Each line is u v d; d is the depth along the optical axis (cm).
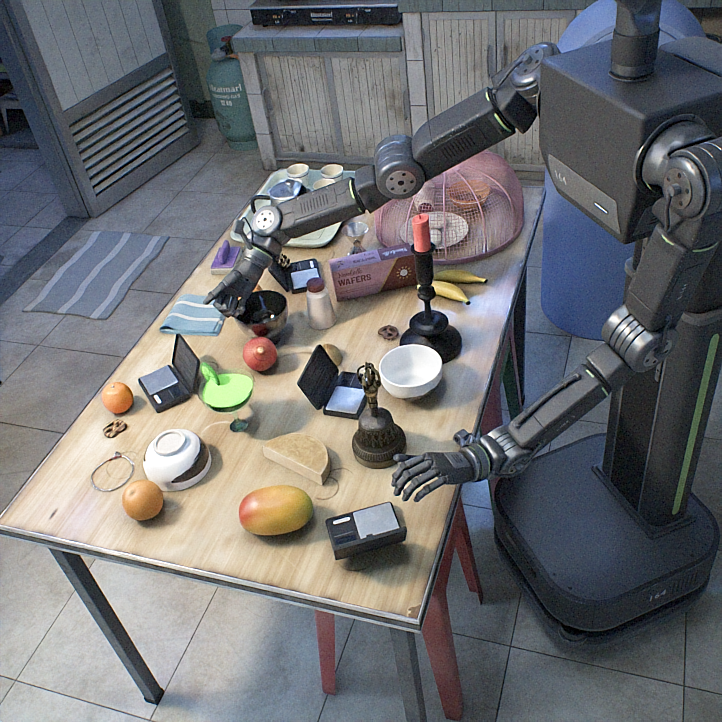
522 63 134.9
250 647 200.8
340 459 144.2
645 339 124.4
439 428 147.1
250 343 161.2
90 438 156.1
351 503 136.3
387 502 133.8
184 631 206.5
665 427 162.2
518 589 204.2
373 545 124.2
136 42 373.5
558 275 266.4
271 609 208.4
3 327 320.5
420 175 147.6
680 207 106.3
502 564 210.4
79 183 366.7
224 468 145.9
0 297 336.6
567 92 121.5
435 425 147.8
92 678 199.5
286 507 128.9
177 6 413.4
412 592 121.8
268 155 390.2
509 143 346.8
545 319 284.2
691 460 169.1
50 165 365.6
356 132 367.3
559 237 256.9
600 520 187.5
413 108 349.8
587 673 185.6
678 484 173.1
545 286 278.4
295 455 142.2
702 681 181.1
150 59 383.5
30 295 336.0
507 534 192.1
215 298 160.5
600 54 123.8
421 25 324.5
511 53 320.9
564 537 185.1
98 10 350.6
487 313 170.9
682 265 113.4
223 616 208.5
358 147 372.3
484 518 222.2
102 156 372.9
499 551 202.7
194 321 180.1
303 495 131.3
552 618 185.4
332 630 171.7
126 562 135.5
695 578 179.1
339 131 369.4
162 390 162.2
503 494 196.5
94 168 372.0
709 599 196.0
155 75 418.1
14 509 144.4
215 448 150.0
